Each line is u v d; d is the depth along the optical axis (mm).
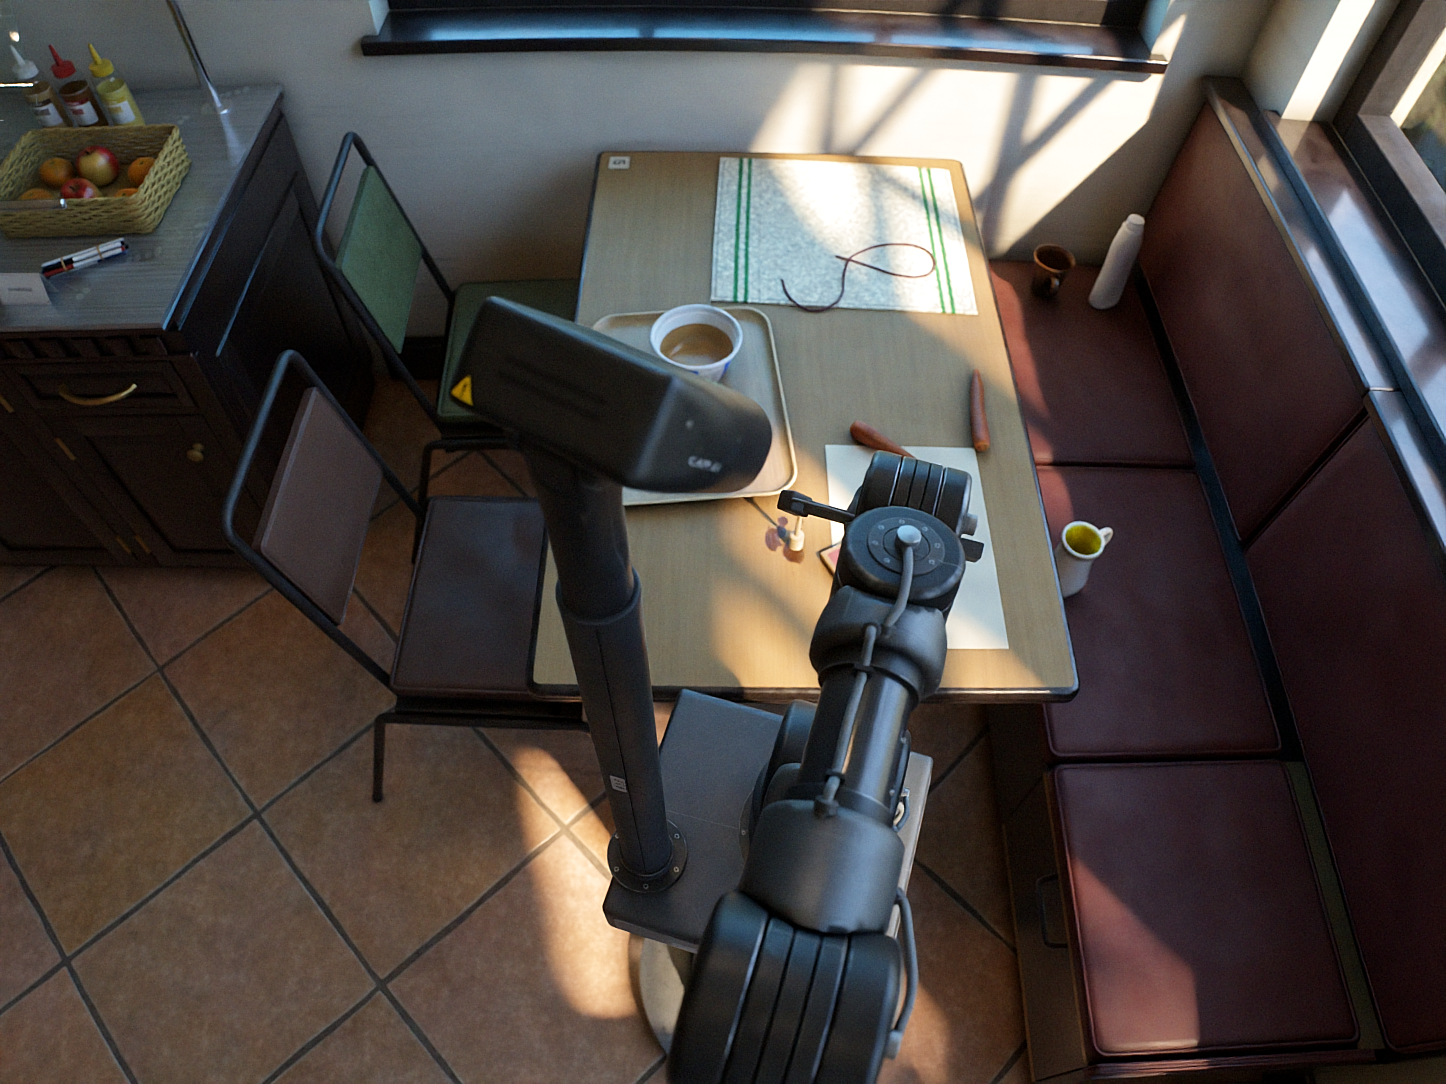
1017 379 1990
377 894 1826
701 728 1168
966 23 1814
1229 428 1725
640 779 817
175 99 1810
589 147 1989
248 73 1819
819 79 1856
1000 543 1423
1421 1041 1183
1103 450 1894
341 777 1954
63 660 2080
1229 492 1729
